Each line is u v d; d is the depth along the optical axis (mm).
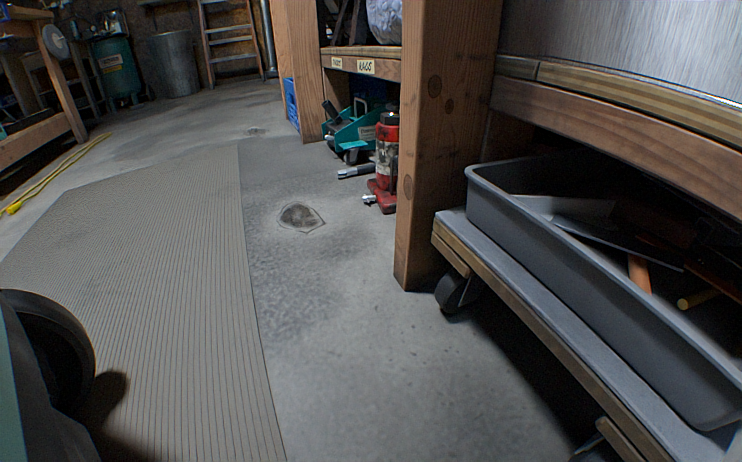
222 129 1172
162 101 2408
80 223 573
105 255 467
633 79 142
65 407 219
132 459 206
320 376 297
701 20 92
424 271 384
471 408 261
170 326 343
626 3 126
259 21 2686
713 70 97
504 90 246
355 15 604
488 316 354
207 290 398
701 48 98
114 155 1033
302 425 253
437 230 303
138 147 1085
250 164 799
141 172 817
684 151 124
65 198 707
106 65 1996
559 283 190
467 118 268
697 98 109
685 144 122
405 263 364
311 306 378
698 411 100
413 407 266
